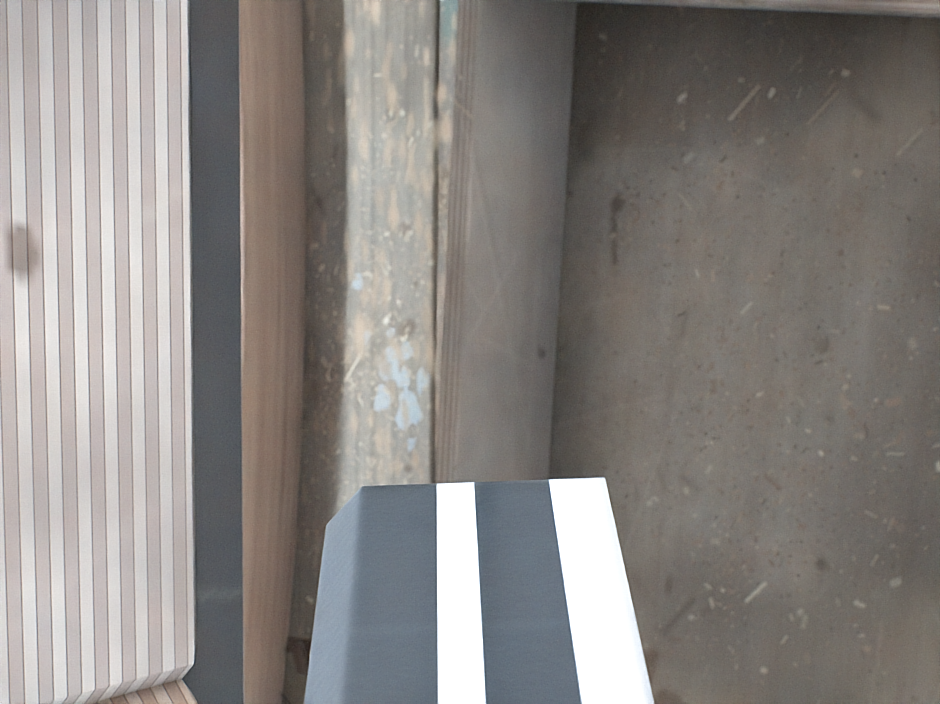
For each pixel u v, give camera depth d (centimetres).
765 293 76.8
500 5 77.9
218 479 24.7
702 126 77.9
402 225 91.0
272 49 92.6
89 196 17.8
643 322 81.0
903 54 71.5
